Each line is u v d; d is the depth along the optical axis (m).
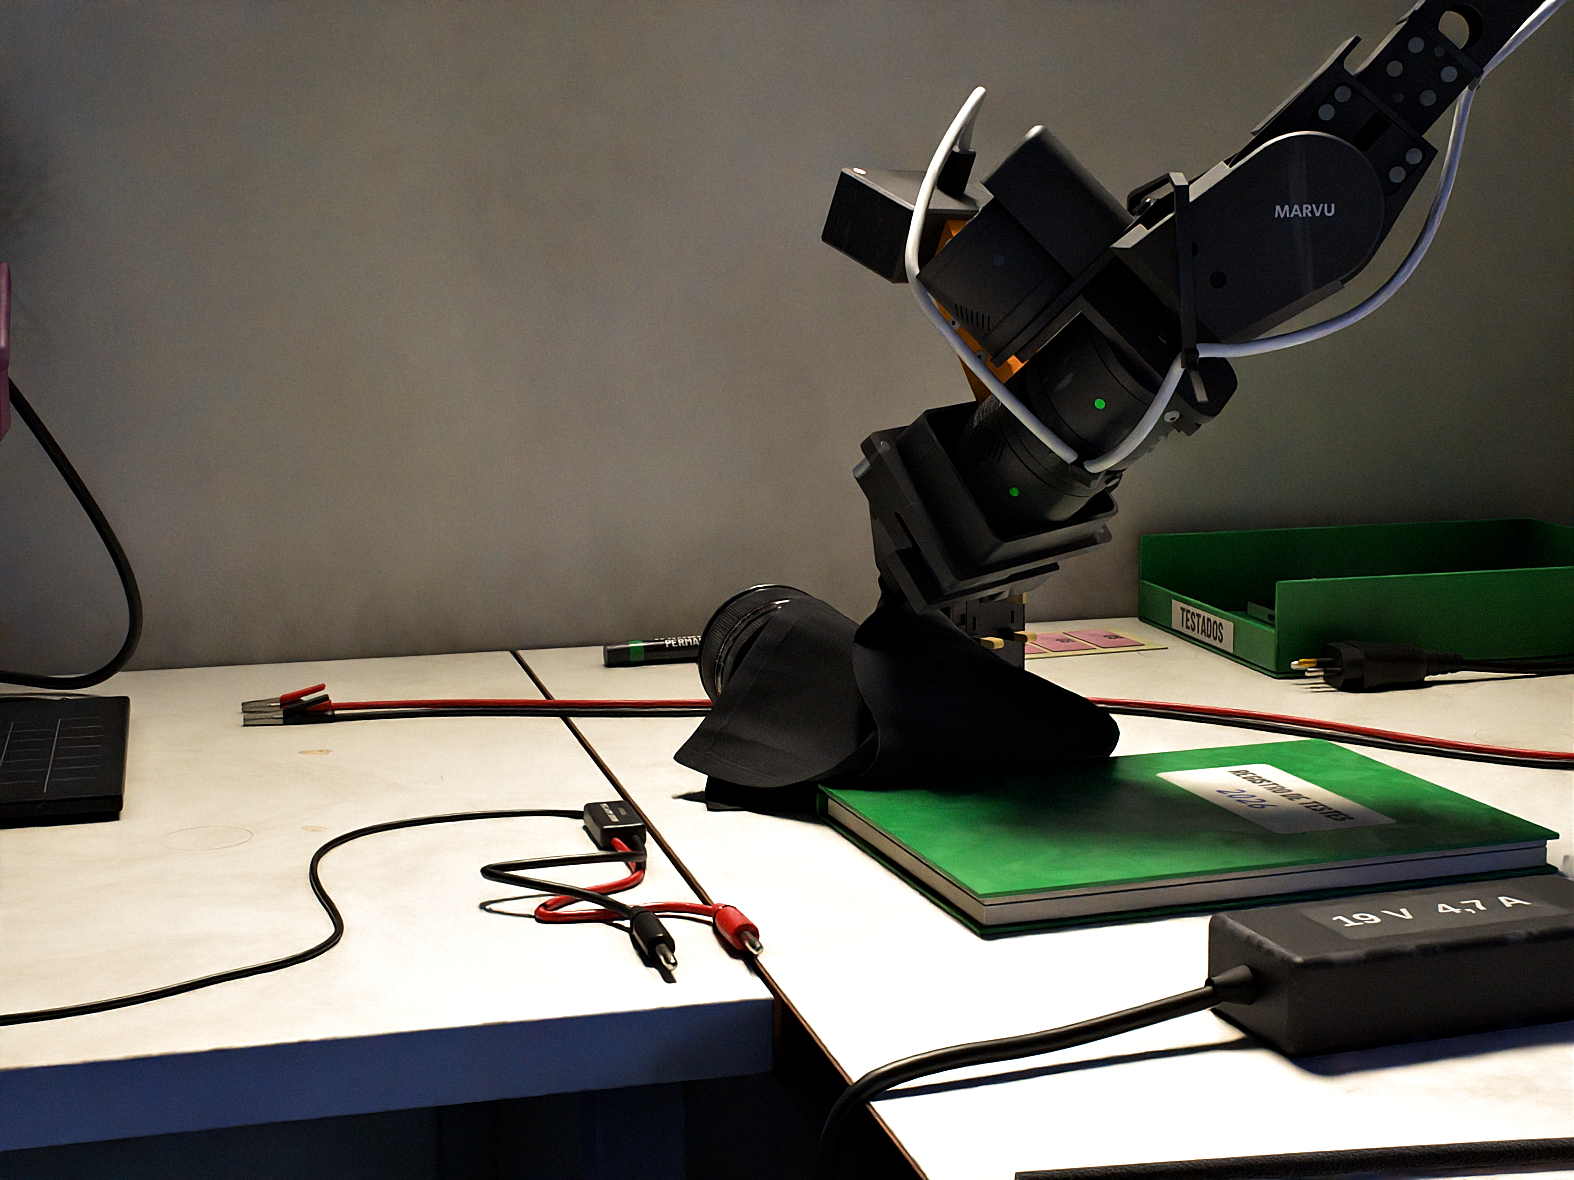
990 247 0.890
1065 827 0.876
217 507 1.261
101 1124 0.692
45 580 1.245
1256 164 0.862
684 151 1.294
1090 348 0.894
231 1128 1.314
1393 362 1.418
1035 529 0.949
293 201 1.247
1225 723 1.108
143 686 1.219
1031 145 0.883
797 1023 0.721
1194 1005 0.690
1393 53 0.877
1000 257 0.890
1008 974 0.756
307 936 0.802
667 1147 0.780
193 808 0.973
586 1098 0.788
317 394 1.265
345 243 1.257
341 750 1.073
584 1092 0.792
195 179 1.233
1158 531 1.397
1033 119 1.340
